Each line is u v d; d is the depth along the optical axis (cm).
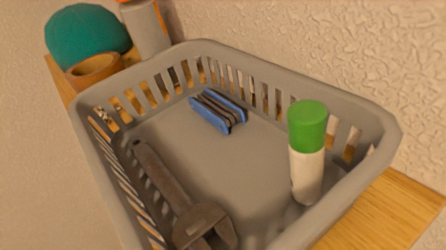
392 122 17.8
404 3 16.4
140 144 32.3
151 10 35.9
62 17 53.4
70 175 95.7
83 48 53.1
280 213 22.9
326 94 21.9
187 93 39.4
